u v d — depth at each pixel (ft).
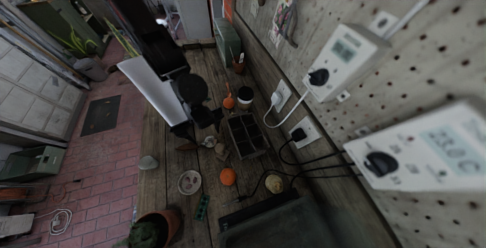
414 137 0.377
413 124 0.372
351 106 0.656
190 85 0.667
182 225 0.929
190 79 0.654
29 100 2.943
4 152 2.847
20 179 2.855
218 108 1.151
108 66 5.805
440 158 0.330
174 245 0.862
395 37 0.428
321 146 0.905
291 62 1.031
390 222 0.589
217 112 1.157
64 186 3.145
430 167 0.354
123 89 5.133
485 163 0.255
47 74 3.484
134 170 3.583
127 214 3.027
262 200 1.072
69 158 3.532
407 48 0.407
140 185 1.037
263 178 1.168
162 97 1.060
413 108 0.432
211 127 1.397
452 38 0.312
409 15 0.369
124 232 2.836
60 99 3.746
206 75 1.985
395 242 0.569
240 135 1.369
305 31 0.812
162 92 1.044
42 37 4.257
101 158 3.646
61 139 3.593
